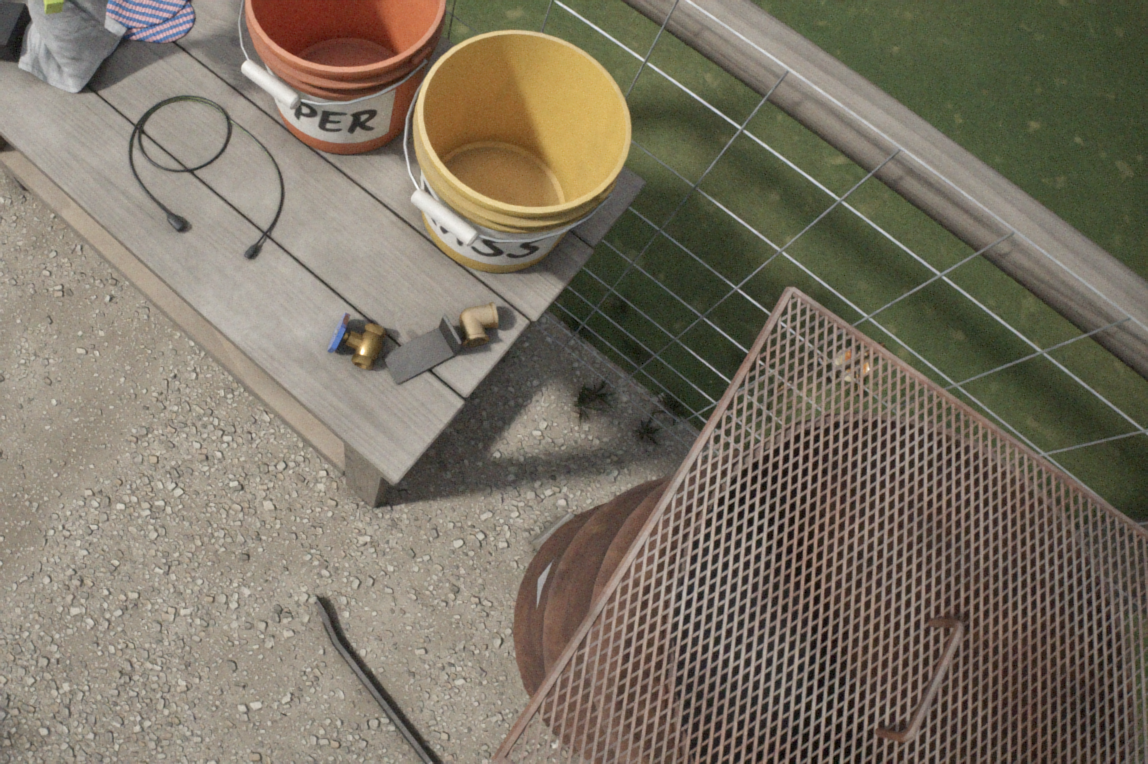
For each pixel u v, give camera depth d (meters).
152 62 1.245
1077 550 0.896
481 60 1.019
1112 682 0.857
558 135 1.110
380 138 1.161
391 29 1.200
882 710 1.246
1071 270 0.863
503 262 1.074
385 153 1.191
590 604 1.133
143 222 1.149
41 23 1.136
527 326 1.103
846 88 0.932
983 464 0.950
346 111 1.060
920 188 0.923
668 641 0.849
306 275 1.122
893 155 0.870
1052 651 0.950
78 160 1.183
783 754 1.418
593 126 1.029
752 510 1.531
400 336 1.094
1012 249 0.889
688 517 0.899
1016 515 0.897
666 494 0.904
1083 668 0.900
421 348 1.082
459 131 1.145
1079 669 0.905
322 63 1.240
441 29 1.018
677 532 0.953
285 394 1.738
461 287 1.119
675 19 1.007
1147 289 0.844
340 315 1.103
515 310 1.109
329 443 1.702
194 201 1.161
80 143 1.193
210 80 1.234
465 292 1.117
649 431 1.908
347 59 1.243
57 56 1.174
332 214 1.156
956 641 0.795
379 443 1.043
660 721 0.882
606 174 0.968
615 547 1.151
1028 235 0.876
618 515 1.325
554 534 1.715
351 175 1.179
